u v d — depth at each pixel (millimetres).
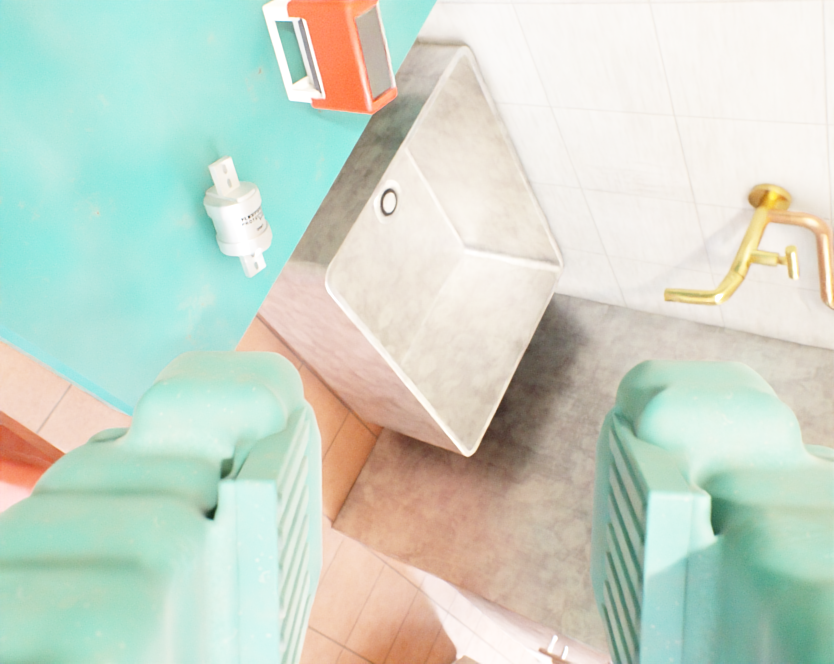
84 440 1319
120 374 456
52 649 88
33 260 405
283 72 499
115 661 90
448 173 1698
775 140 1255
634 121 1351
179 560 111
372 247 1671
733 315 1696
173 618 109
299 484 138
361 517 1844
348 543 1928
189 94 454
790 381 1642
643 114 1329
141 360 465
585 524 1648
